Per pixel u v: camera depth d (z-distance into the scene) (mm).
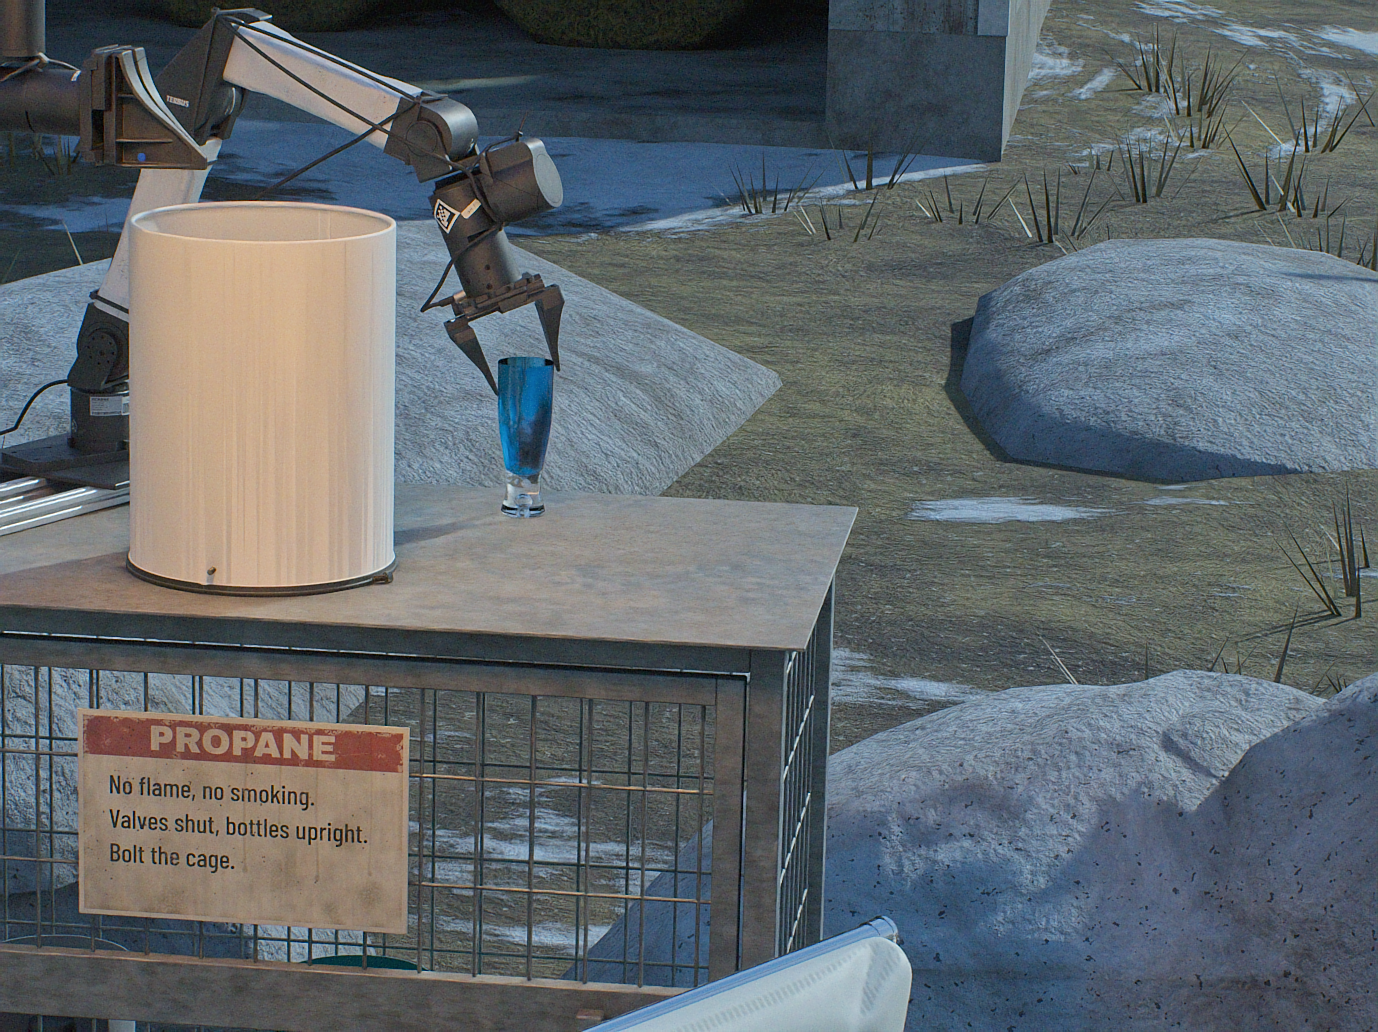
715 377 9166
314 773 3561
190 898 3600
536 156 3788
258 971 3610
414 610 3544
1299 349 9134
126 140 3484
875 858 4678
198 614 3512
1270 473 8564
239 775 3569
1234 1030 4527
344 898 3583
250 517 3562
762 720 3505
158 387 3570
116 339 3942
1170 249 10272
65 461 3941
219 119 3897
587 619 3530
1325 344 9193
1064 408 8832
